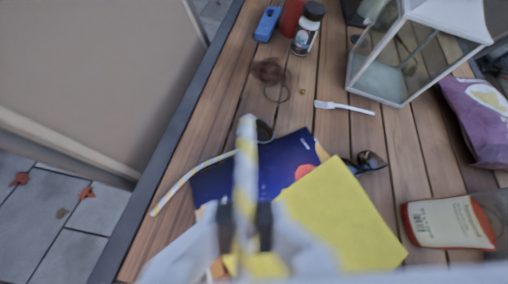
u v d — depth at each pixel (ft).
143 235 0.978
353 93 1.691
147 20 1.278
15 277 2.519
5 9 0.720
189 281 0.184
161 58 1.421
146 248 0.955
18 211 2.849
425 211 1.071
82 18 0.945
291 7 1.677
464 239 0.891
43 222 2.832
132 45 1.197
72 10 0.907
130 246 0.963
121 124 1.176
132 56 1.204
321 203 1.177
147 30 1.286
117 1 1.092
